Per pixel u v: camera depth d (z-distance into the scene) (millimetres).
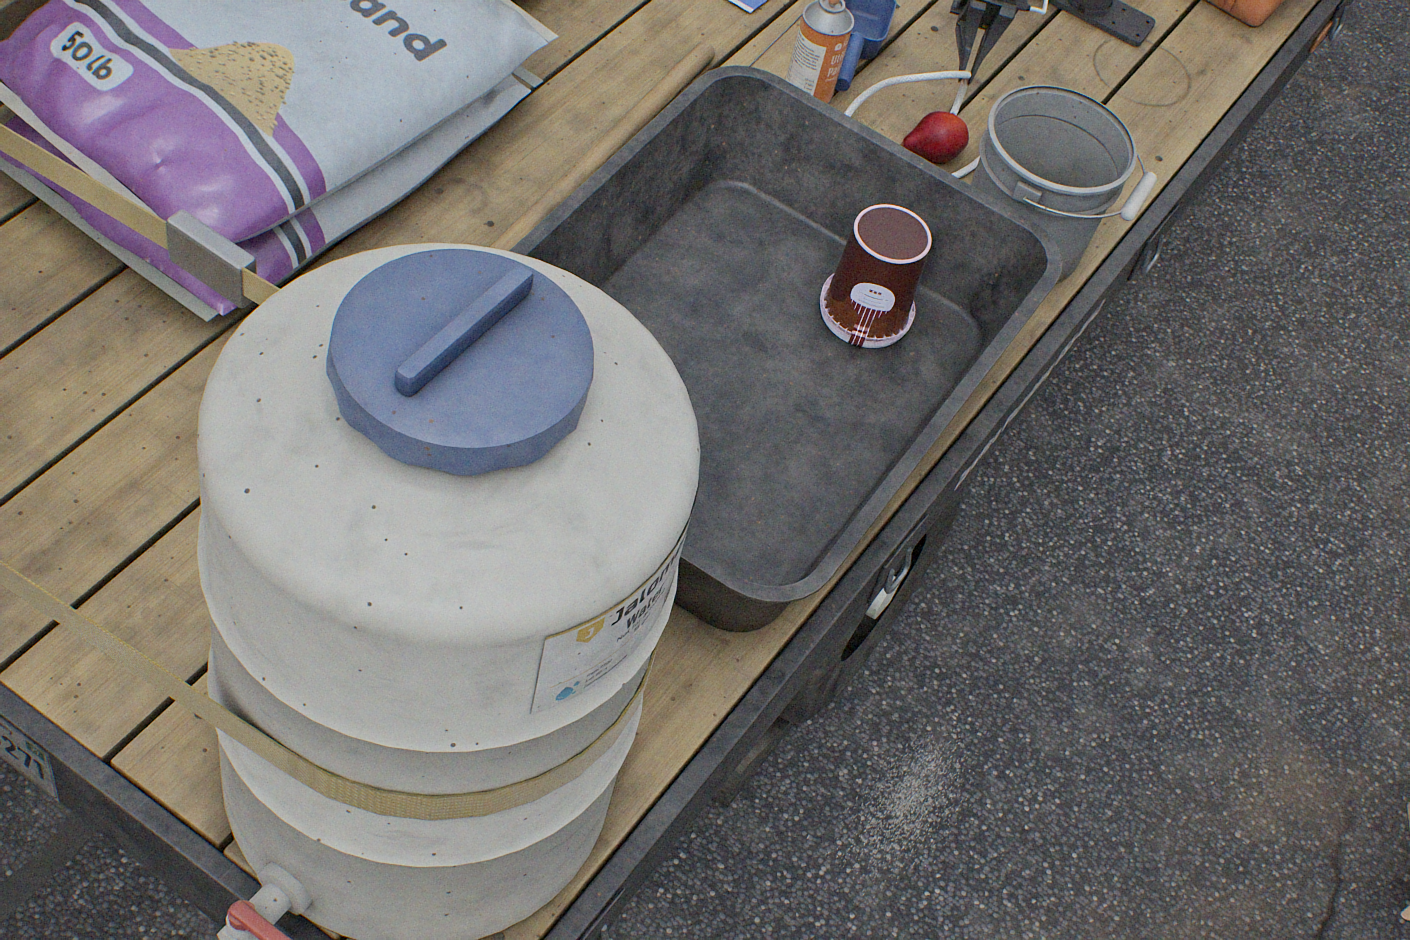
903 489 2167
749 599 1898
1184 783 2735
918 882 2561
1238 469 3124
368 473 1309
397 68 2154
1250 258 3441
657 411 1417
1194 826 2694
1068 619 2874
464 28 2219
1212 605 2941
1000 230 2265
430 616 1291
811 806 2600
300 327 1391
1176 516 3037
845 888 2535
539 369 1323
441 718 1384
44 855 2359
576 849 1724
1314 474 3148
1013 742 2723
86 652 1854
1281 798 2750
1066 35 2728
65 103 2041
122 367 2069
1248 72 2756
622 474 1367
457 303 1345
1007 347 2333
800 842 2564
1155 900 2611
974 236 2286
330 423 1326
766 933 2475
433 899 1639
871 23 2659
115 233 2115
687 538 2063
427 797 1477
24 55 2071
